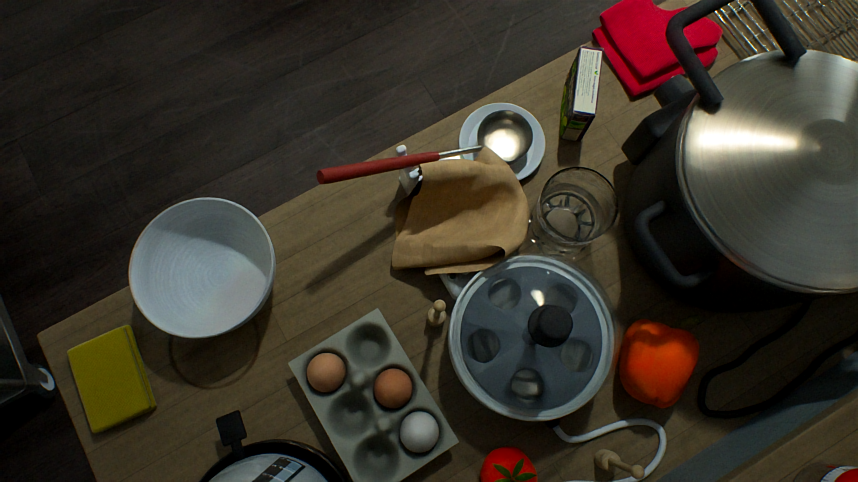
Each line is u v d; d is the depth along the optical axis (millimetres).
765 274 513
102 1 1826
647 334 623
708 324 689
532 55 1785
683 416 664
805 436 535
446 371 675
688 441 658
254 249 690
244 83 1759
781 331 681
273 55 1782
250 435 658
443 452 654
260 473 537
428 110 1739
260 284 680
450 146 743
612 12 756
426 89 1757
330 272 703
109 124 1725
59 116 1731
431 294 697
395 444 629
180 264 688
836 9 773
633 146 680
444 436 629
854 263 506
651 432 660
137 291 631
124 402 646
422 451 617
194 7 1822
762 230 510
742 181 518
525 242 713
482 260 647
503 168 660
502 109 745
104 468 649
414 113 1737
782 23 547
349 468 621
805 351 682
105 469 649
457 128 749
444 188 667
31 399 1535
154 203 1666
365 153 1705
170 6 1822
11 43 1789
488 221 679
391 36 1799
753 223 512
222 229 693
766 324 690
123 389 650
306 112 1737
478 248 629
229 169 1692
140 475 647
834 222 504
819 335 687
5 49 1784
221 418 623
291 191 1676
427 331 686
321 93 1752
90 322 688
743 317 691
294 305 693
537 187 730
